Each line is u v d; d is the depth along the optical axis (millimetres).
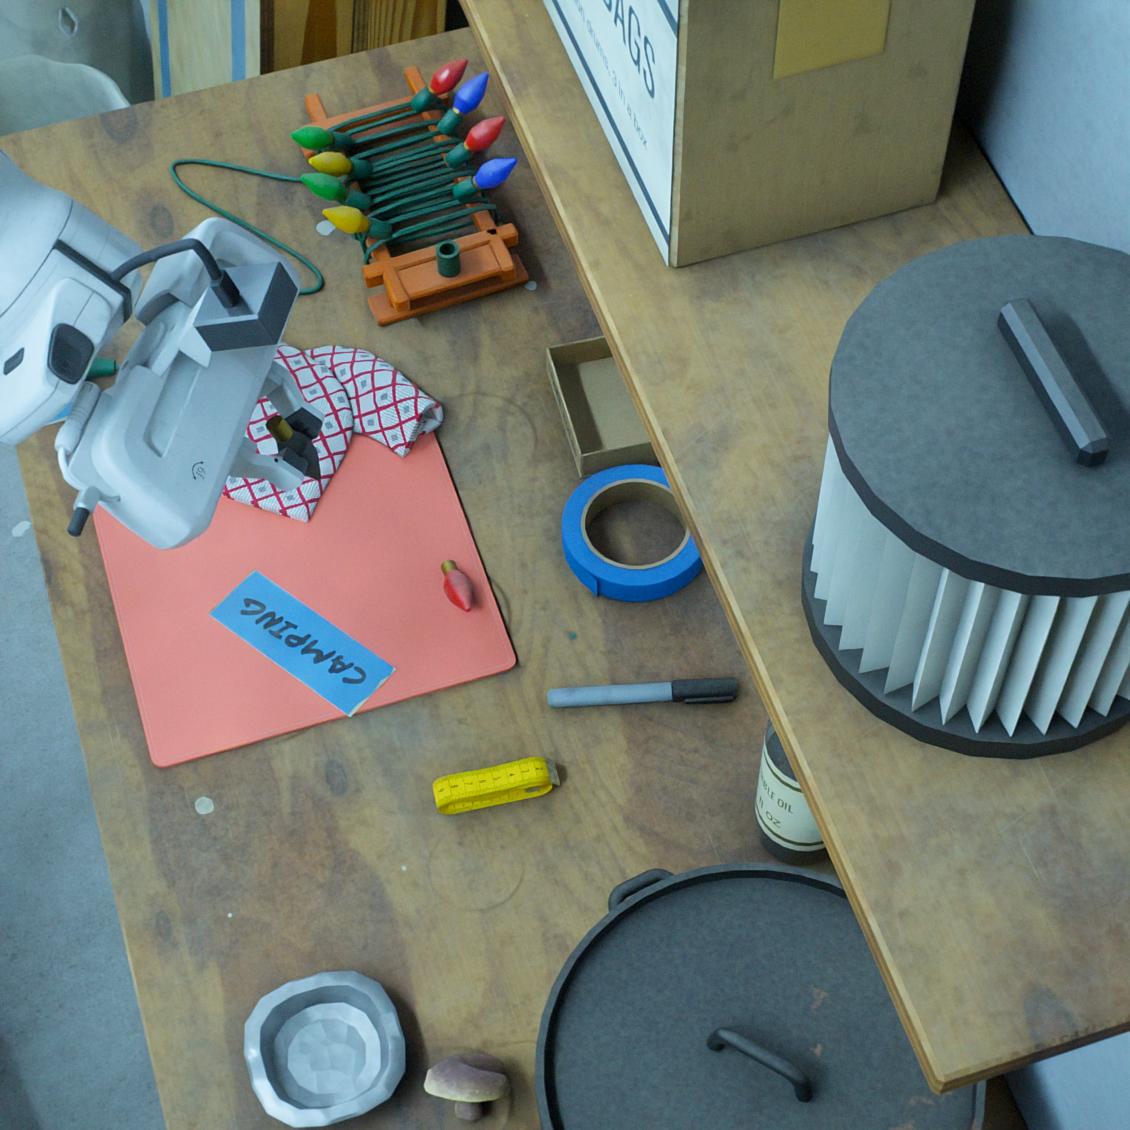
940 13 844
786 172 895
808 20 822
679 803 1443
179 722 1479
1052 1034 729
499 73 999
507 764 1436
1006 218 941
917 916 755
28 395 1062
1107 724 784
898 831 774
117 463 1086
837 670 805
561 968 1377
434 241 1732
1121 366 726
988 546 688
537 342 1671
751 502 857
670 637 1517
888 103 879
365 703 1485
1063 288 746
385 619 1524
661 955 1258
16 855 2369
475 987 1371
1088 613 708
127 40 2843
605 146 969
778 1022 1230
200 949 1388
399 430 1601
